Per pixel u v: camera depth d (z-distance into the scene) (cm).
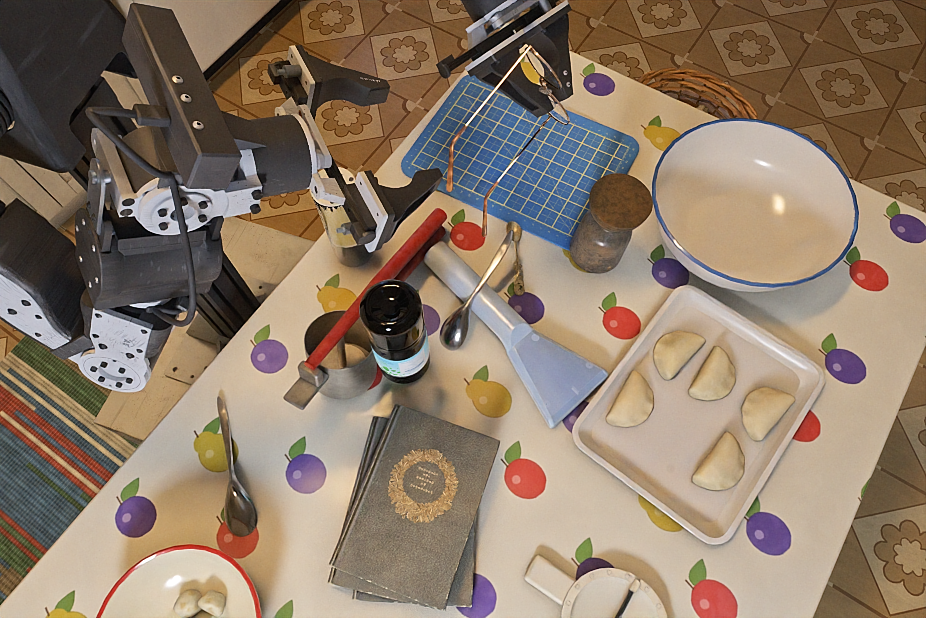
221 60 206.6
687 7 213.4
